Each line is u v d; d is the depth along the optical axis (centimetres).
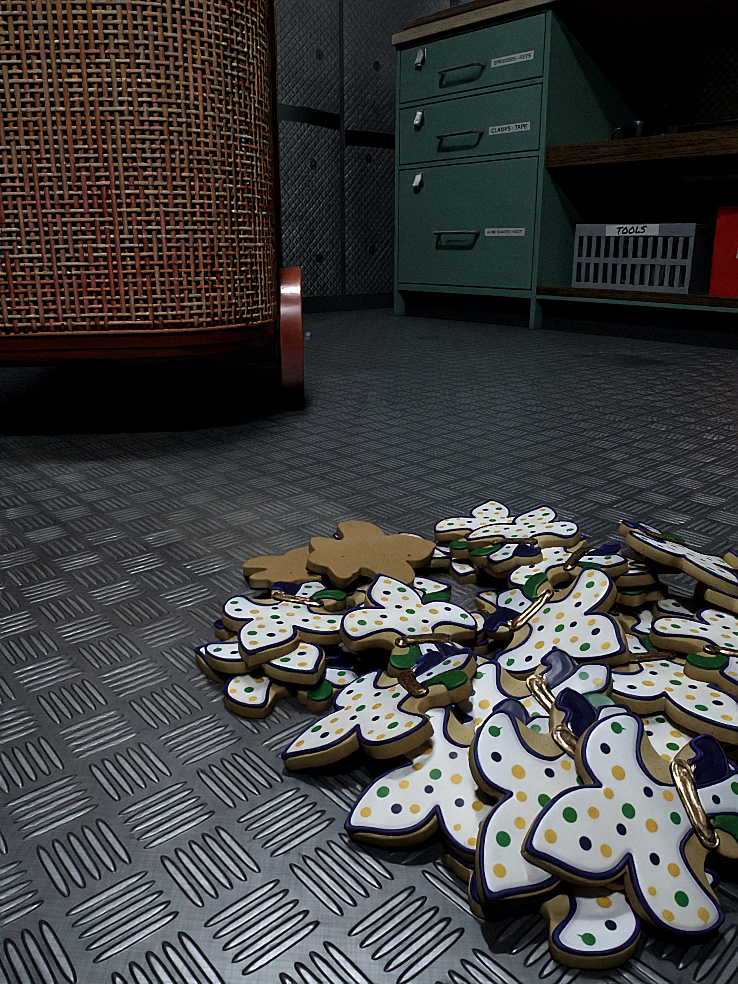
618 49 212.0
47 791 31.3
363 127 264.0
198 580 52.0
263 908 25.8
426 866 27.7
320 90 248.3
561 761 27.9
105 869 27.3
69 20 71.4
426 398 115.4
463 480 74.6
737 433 94.4
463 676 32.8
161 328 82.2
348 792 31.6
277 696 37.8
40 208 76.7
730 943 24.2
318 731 33.6
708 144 168.3
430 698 32.9
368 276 282.2
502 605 42.3
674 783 26.9
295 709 37.4
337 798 31.2
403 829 27.8
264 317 91.8
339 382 129.0
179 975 23.2
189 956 23.9
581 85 204.4
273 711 37.2
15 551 56.7
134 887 26.6
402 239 247.9
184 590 50.4
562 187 209.4
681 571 45.3
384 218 280.5
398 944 24.4
